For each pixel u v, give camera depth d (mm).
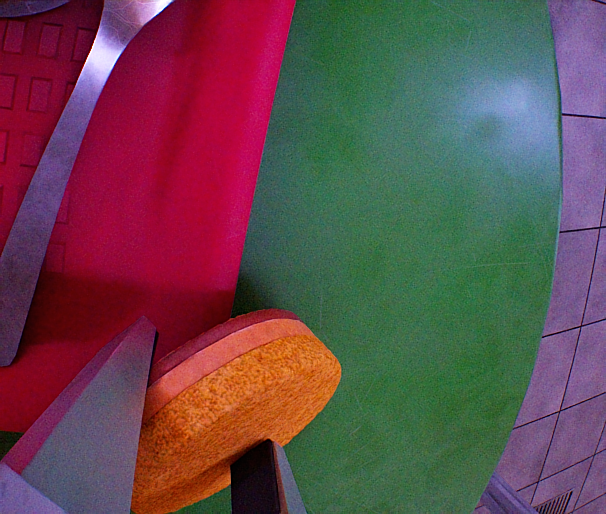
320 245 199
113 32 133
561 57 1137
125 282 170
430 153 204
